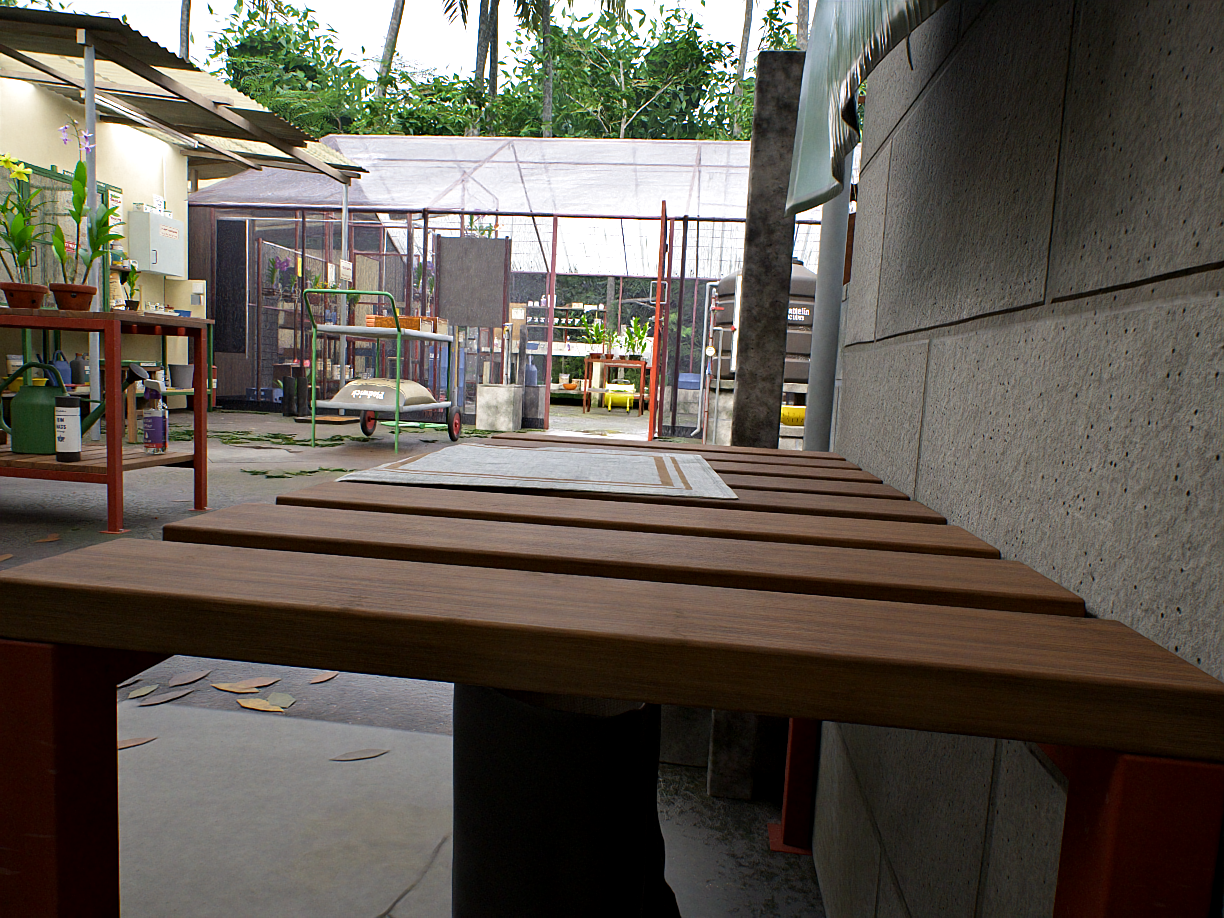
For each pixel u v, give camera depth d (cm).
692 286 726.9
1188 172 28.1
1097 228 34.5
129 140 698.0
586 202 756.1
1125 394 31.3
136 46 470.3
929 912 51.1
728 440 633.1
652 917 67.0
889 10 35.8
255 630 26.7
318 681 140.5
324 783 107.3
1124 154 32.6
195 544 34.0
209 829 95.7
